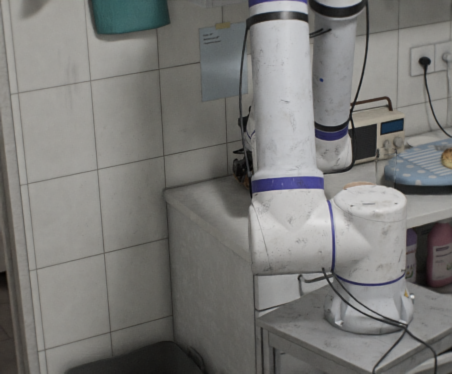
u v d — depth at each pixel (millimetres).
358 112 3463
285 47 2441
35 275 3108
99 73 3014
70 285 3170
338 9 2539
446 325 2490
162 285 3317
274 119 2434
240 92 2505
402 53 3474
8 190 3007
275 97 2436
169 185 3224
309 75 2474
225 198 3141
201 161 3250
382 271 2430
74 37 2949
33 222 3056
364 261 2422
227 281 2974
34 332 3166
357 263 2428
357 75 3419
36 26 2891
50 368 3222
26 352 3185
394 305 2464
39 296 3134
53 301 3160
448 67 3546
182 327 3319
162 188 3216
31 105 2950
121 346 3314
